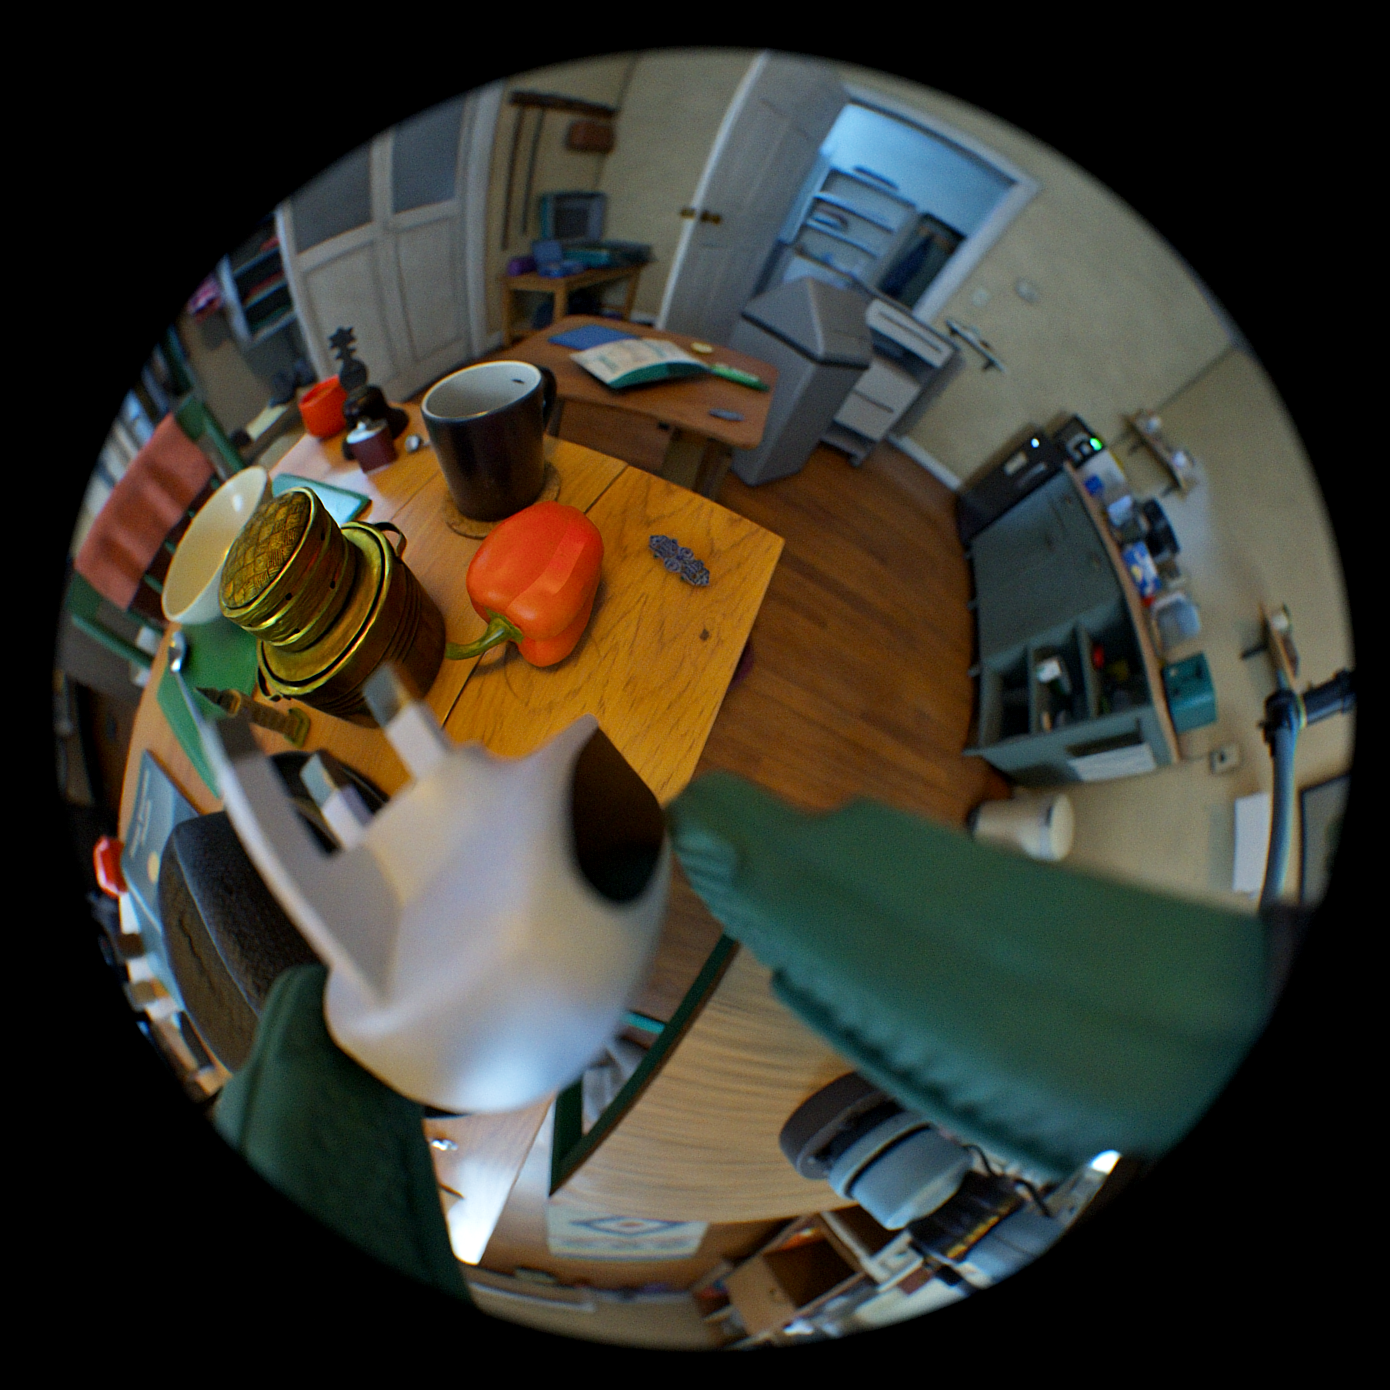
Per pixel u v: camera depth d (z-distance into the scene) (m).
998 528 1.389
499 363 0.152
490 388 0.168
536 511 0.161
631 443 1.237
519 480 0.201
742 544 0.281
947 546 1.663
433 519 0.216
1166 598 0.526
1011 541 1.284
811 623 1.210
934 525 1.685
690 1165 0.161
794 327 0.705
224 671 0.122
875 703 1.199
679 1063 0.205
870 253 1.306
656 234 0.953
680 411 0.428
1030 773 1.120
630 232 0.941
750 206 0.569
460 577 0.212
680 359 0.416
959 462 1.749
